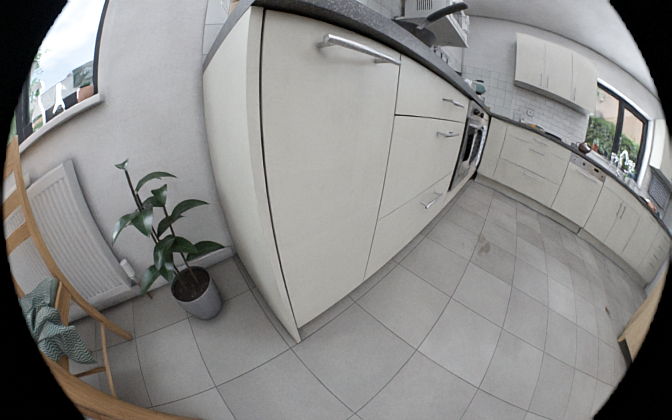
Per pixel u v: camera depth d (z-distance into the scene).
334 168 0.337
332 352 0.544
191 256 0.518
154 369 0.285
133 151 0.411
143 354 0.310
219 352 0.465
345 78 0.267
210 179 0.692
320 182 0.328
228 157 0.341
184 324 0.514
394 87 0.354
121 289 0.398
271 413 0.313
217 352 0.462
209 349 0.462
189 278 0.567
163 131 0.477
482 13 1.284
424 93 0.448
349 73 0.267
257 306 0.678
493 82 1.781
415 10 0.824
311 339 0.584
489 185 1.974
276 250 0.321
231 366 0.431
